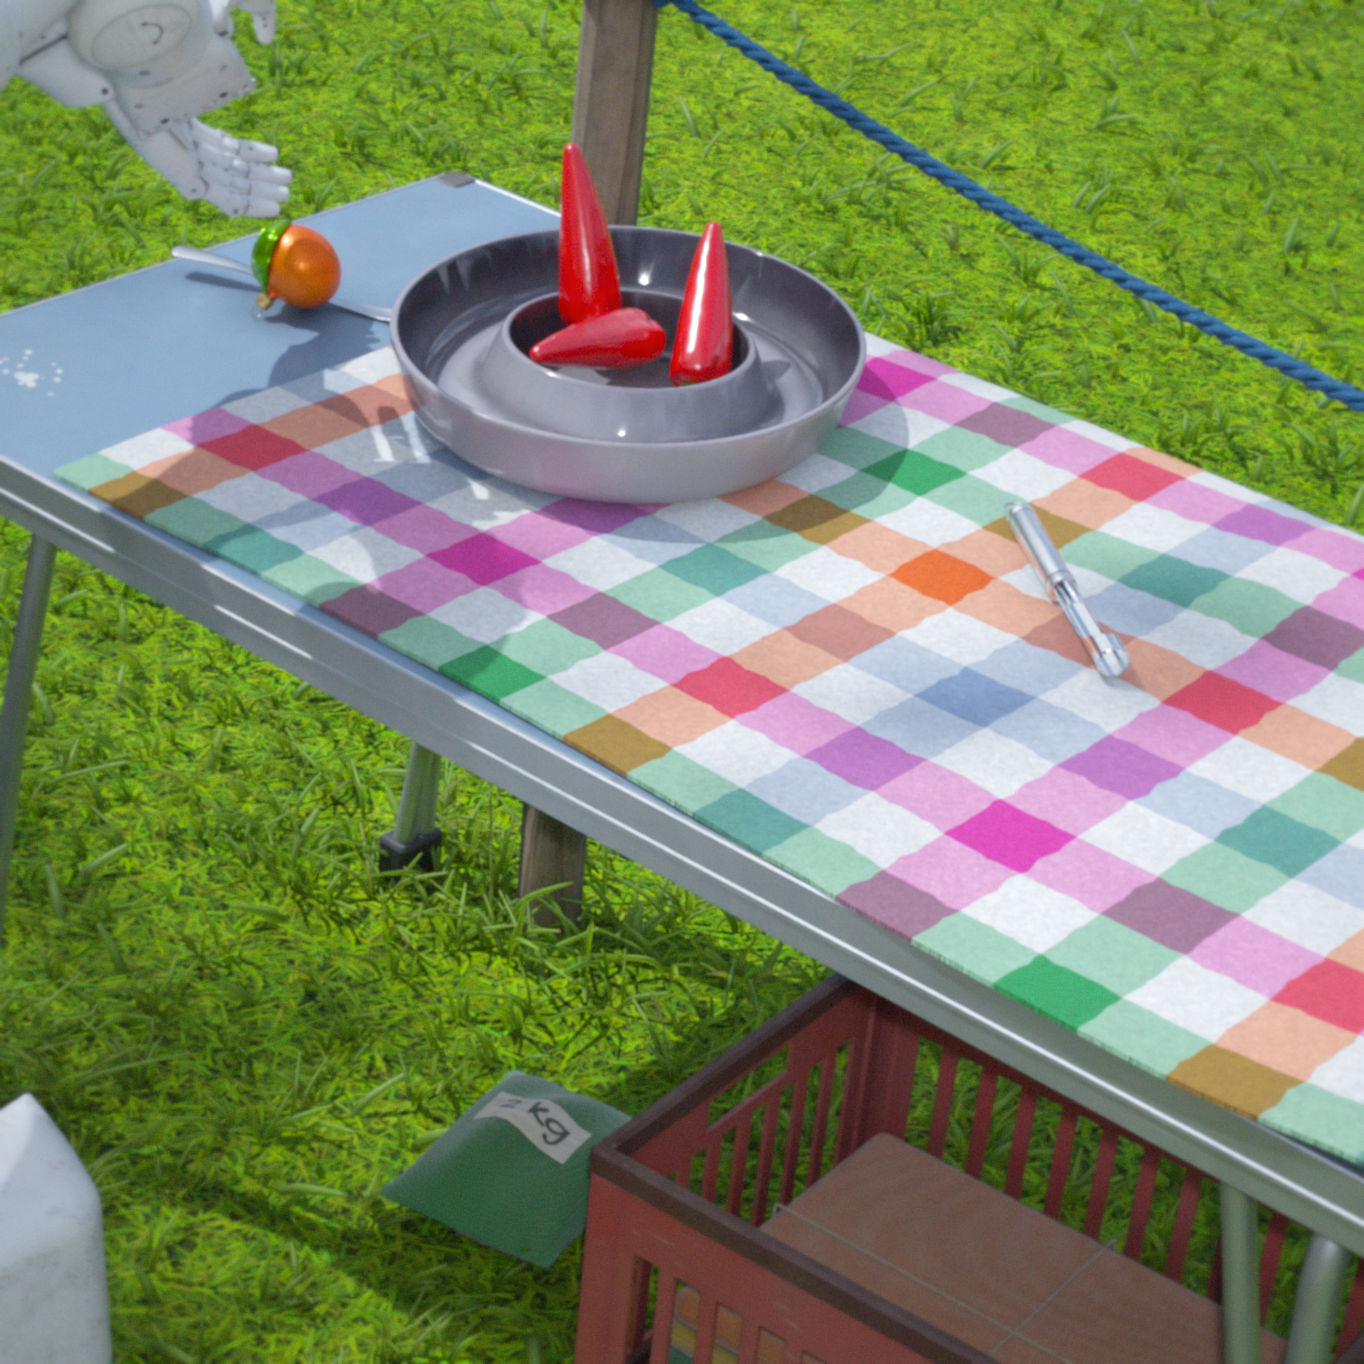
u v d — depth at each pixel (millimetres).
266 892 2756
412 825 2756
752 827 1742
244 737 2973
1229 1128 1568
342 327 2278
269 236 2254
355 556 1972
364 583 1944
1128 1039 1602
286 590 1934
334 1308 2305
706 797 1764
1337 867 1758
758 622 1943
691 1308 2176
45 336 2221
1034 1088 2315
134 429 2107
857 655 1918
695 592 1969
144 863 2778
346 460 2084
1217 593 2011
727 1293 2081
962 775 1804
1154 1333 2189
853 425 2197
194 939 2686
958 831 1758
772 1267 2040
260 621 1933
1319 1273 1609
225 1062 2544
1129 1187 2507
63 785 2875
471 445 2050
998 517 2094
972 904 1697
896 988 1685
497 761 1832
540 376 2110
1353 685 1935
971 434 2193
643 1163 2161
